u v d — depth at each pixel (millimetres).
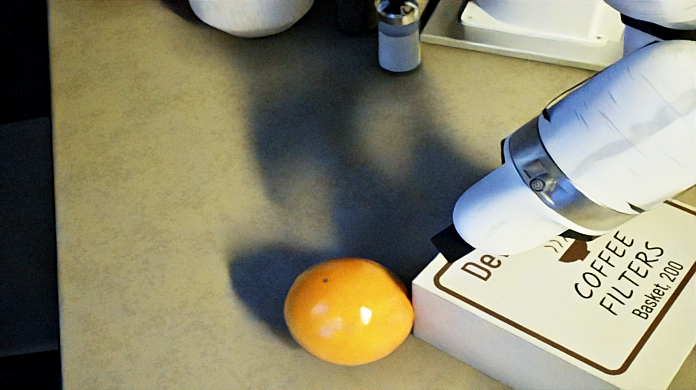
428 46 793
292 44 802
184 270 626
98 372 570
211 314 599
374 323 517
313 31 814
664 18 377
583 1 732
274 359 573
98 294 614
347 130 721
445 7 814
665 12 371
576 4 737
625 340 480
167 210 666
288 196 672
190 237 647
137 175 693
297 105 744
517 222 433
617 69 395
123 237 649
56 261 644
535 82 754
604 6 741
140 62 791
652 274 510
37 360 905
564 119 412
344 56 787
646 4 369
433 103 740
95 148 716
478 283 509
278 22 773
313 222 653
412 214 655
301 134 719
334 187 677
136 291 614
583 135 401
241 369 568
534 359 494
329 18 828
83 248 643
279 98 751
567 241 529
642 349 475
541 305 497
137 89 765
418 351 573
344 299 517
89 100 757
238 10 751
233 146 712
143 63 790
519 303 499
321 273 533
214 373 567
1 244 976
